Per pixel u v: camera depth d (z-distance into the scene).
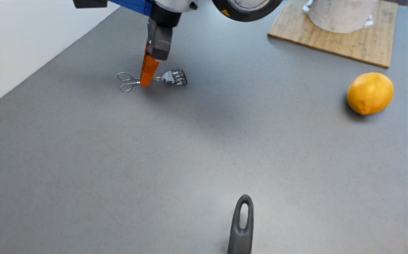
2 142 0.467
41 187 0.415
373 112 0.457
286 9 0.706
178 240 0.364
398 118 0.488
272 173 0.424
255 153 0.447
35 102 0.525
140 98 0.528
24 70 0.556
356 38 0.624
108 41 0.644
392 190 0.404
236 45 0.628
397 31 0.652
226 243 0.361
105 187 0.413
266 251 0.354
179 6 0.379
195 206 0.393
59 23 0.590
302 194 0.402
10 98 0.532
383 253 0.352
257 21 0.688
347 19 0.613
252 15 0.305
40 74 0.574
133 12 0.722
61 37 0.607
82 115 0.503
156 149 0.455
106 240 0.366
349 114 0.496
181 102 0.520
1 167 0.437
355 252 0.353
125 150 0.454
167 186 0.413
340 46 0.607
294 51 0.611
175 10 0.395
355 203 0.393
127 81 0.558
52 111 0.510
